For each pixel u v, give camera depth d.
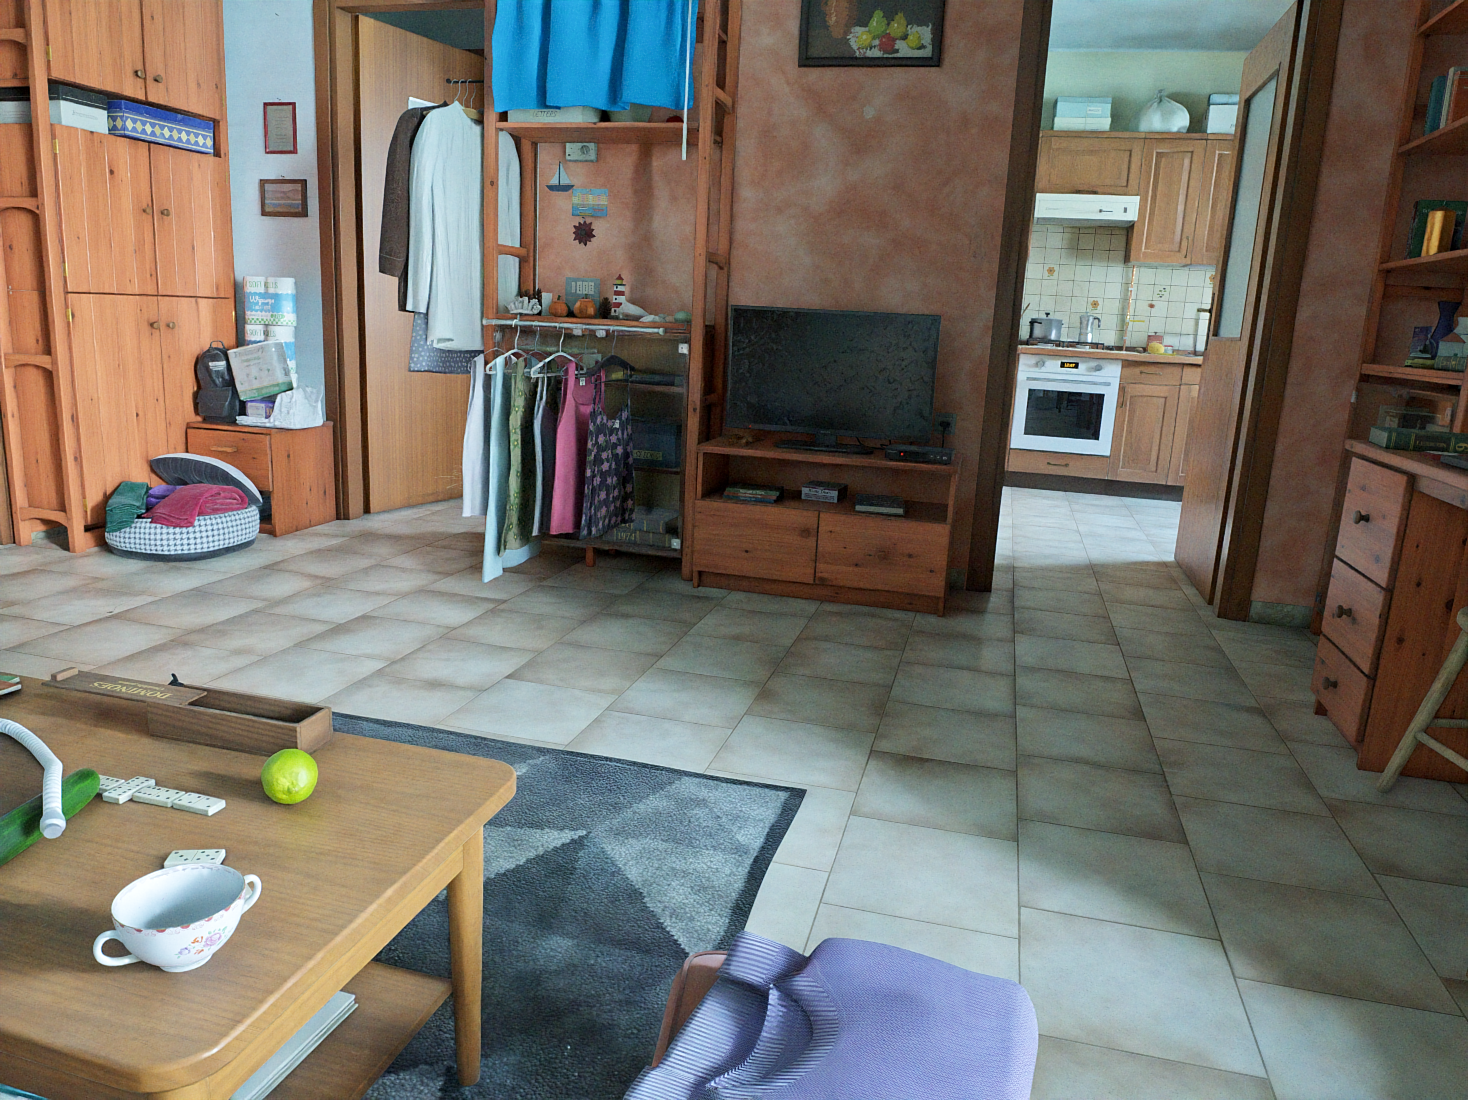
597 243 3.885
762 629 3.186
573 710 2.462
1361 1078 1.337
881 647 3.070
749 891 1.712
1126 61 6.196
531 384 3.430
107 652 2.672
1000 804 2.088
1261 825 2.048
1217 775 2.278
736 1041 0.894
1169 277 6.364
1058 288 6.543
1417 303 3.233
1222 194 5.910
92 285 3.556
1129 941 1.631
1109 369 6.033
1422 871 1.890
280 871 0.947
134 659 2.632
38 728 1.218
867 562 3.423
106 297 3.619
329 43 3.991
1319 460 3.402
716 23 3.292
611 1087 1.257
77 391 3.545
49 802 0.954
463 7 3.896
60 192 3.393
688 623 3.210
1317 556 3.465
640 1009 1.404
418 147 3.380
